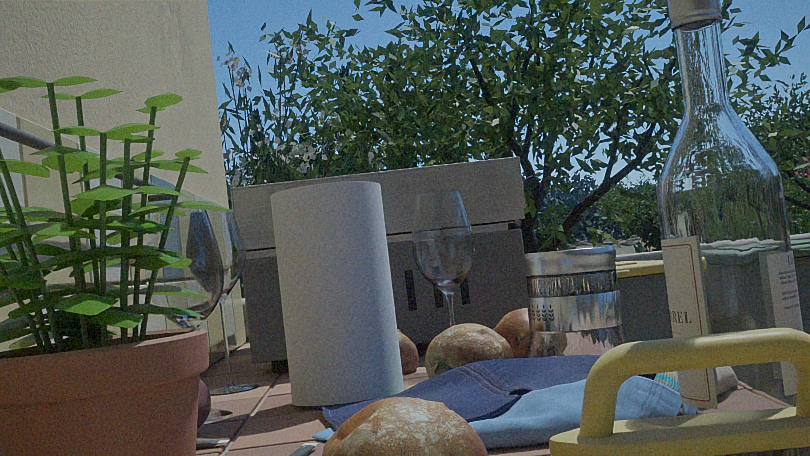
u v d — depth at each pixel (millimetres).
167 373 456
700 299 513
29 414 437
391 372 908
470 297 1268
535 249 7084
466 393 775
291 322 909
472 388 785
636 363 461
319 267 891
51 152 416
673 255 529
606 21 5881
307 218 897
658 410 619
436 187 1273
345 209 899
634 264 2639
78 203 467
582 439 463
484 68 7694
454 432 482
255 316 1251
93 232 516
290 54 5220
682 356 458
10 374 432
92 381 433
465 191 1274
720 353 455
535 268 933
